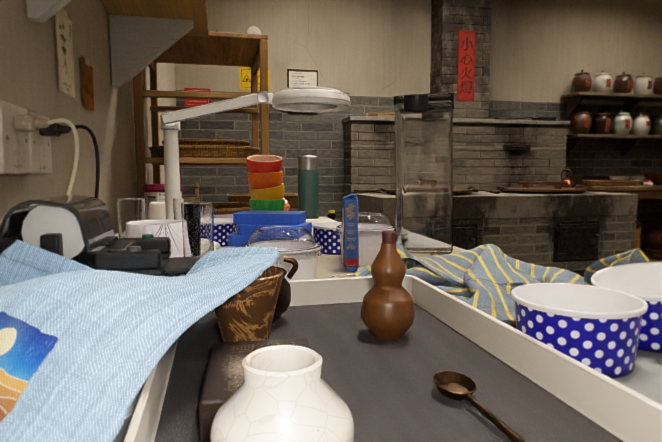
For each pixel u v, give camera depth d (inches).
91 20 45.37
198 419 11.06
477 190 147.80
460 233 121.81
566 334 14.07
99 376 9.91
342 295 21.03
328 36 148.22
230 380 10.87
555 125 158.26
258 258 16.41
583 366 11.42
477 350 15.32
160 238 22.84
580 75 161.44
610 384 10.59
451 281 22.74
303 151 149.65
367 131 144.61
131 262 18.79
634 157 176.19
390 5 151.59
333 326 17.74
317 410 7.33
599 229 131.49
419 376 13.37
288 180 149.42
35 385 9.85
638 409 9.89
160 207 37.74
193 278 13.44
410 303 16.11
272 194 37.82
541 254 128.22
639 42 172.42
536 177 158.41
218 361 11.96
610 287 18.69
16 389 9.85
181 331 10.76
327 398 7.63
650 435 9.63
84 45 42.72
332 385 12.82
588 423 10.85
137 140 64.03
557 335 14.23
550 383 12.52
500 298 19.97
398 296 15.98
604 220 131.65
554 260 129.05
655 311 15.59
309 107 36.24
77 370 9.98
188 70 140.28
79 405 9.59
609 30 169.35
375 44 151.63
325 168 151.59
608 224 132.06
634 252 18.70
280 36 145.10
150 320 10.89
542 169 158.56
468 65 149.70
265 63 66.76
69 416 9.48
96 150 28.42
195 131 142.18
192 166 142.94
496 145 154.30
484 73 151.17
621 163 175.19
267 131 67.62
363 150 144.93
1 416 9.63
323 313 19.38
